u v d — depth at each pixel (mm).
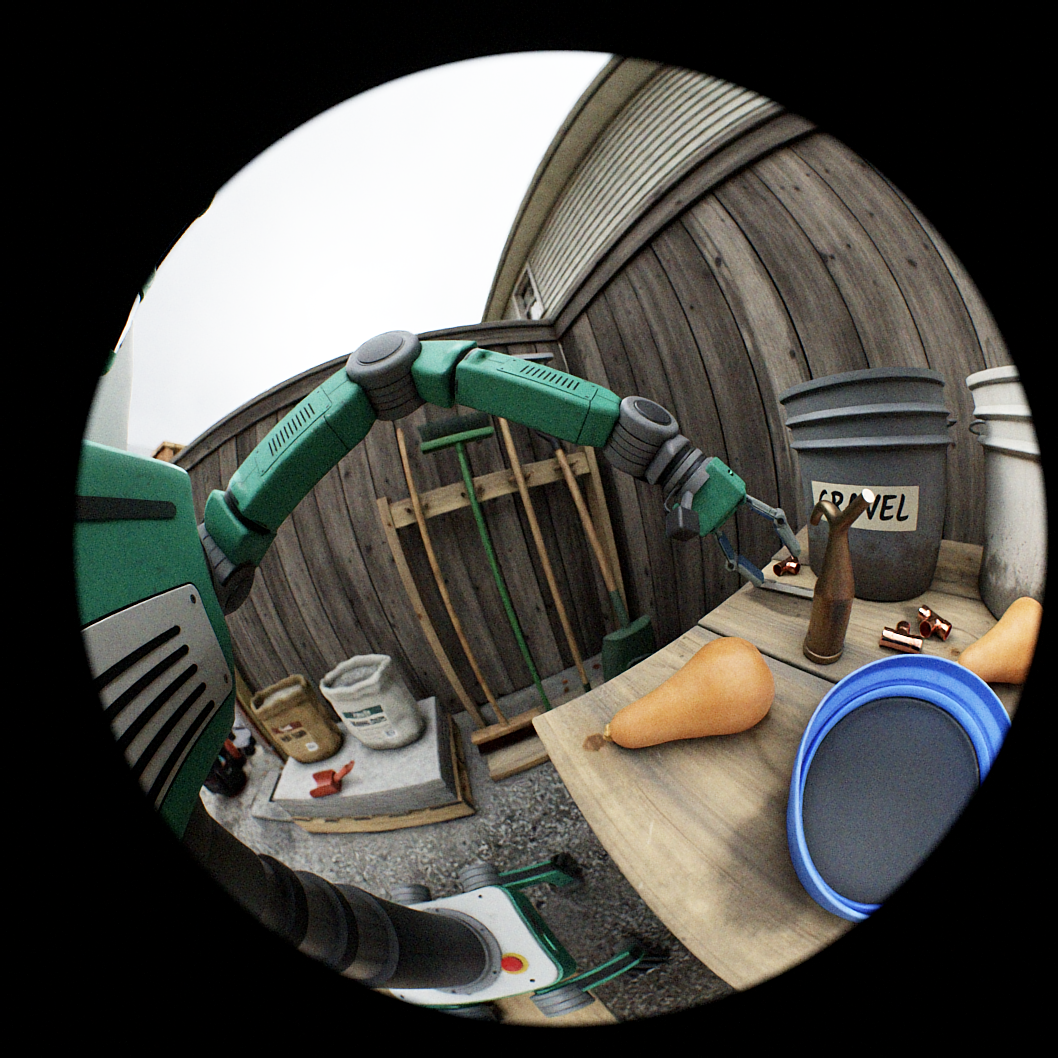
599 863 403
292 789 391
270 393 623
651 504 989
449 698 1117
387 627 987
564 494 1236
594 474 1127
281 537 761
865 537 165
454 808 587
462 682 1040
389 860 362
